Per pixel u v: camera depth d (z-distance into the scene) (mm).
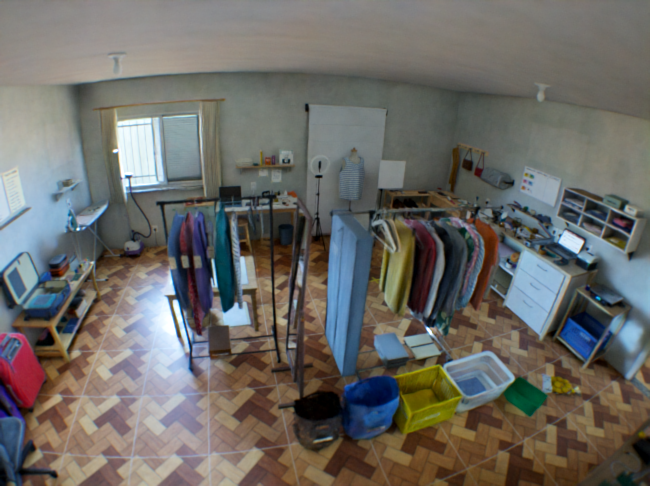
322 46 1865
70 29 892
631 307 2385
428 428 2163
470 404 2350
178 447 1874
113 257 4245
